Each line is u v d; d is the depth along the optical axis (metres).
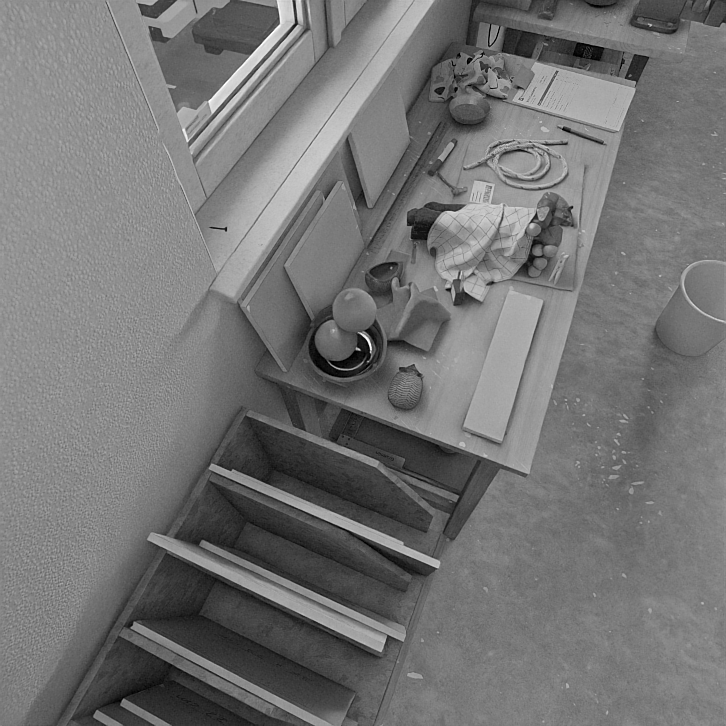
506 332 1.061
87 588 0.771
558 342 1.062
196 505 0.969
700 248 2.212
